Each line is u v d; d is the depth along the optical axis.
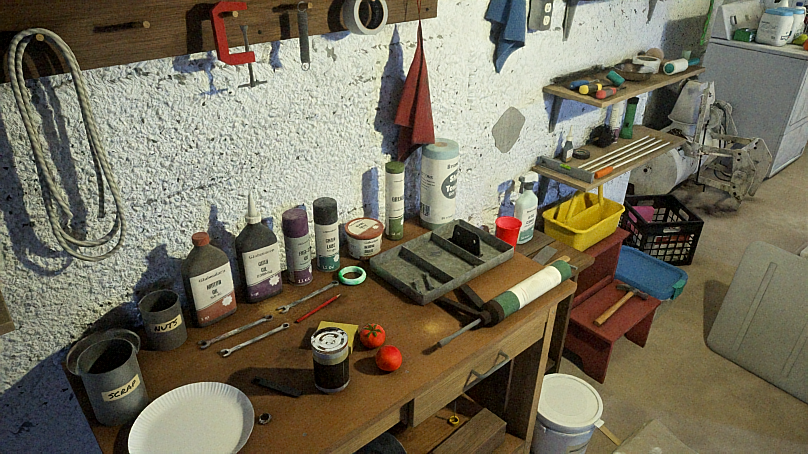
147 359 1.248
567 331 2.391
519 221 2.036
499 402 2.114
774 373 2.323
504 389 2.067
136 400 1.095
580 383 2.020
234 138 1.334
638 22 2.336
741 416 2.192
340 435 1.077
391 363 1.202
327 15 1.347
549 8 1.837
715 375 2.387
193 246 1.371
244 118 1.331
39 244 1.137
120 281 1.283
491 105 1.915
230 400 1.146
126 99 1.138
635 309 2.375
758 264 2.317
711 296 2.876
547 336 1.596
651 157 2.337
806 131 4.279
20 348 1.188
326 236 1.499
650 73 2.111
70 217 1.078
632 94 2.018
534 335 1.487
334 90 1.469
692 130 3.805
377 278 1.531
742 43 3.942
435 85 1.704
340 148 1.559
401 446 1.670
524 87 1.998
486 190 2.097
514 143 2.085
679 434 2.116
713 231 3.459
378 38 1.508
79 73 1.001
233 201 1.401
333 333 1.162
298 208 1.541
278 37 1.285
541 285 1.433
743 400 2.265
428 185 1.692
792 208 3.741
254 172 1.409
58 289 1.197
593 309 2.373
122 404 1.072
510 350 1.428
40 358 1.223
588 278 2.646
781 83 3.829
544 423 1.901
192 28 1.152
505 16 1.731
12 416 1.234
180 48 1.151
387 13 1.379
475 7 1.700
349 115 1.537
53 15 0.984
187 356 1.259
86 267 1.221
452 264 1.590
